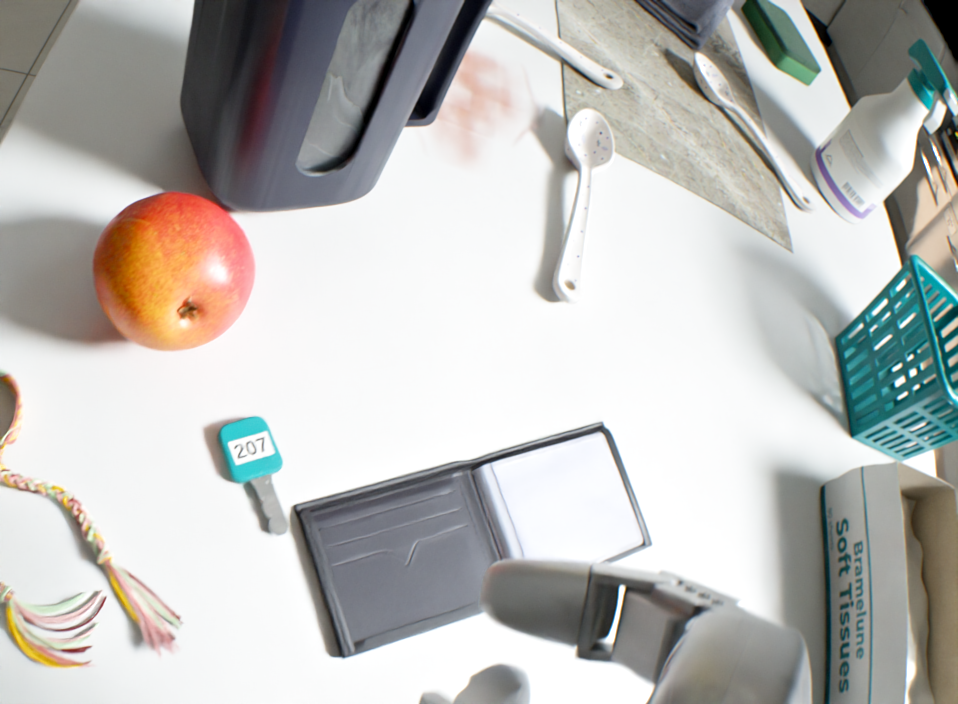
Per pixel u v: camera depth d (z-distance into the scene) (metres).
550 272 0.413
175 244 0.321
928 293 0.330
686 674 0.130
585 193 0.418
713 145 0.464
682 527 0.370
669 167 0.449
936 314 0.340
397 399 0.383
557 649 0.348
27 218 0.406
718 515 0.373
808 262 0.440
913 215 1.334
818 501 0.380
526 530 0.358
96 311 0.390
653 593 0.185
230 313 0.338
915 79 0.297
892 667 0.285
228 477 0.367
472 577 0.352
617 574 0.195
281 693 0.338
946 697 0.283
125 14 0.458
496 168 0.435
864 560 0.327
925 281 0.323
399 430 0.378
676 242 0.430
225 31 0.312
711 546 0.367
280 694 0.338
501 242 0.417
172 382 0.380
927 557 0.338
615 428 0.385
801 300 0.427
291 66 0.299
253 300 0.396
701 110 0.475
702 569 0.363
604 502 0.365
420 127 0.441
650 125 0.461
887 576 0.305
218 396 0.379
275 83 0.310
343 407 0.381
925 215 1.267
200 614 0.348
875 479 0.327
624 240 0.426
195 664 0.341
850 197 0.437
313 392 0.382
